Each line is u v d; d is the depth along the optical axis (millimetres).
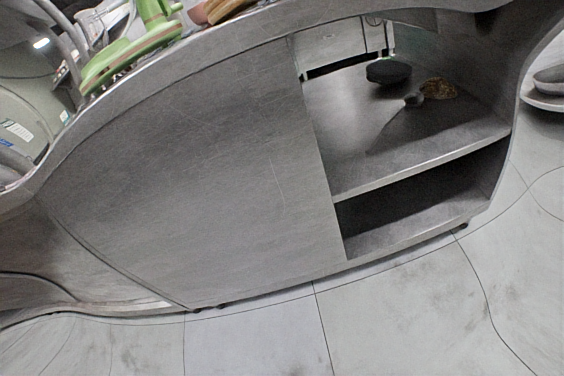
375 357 584
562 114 863
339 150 552
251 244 516
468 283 623
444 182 733
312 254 595
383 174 455
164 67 236
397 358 555
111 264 498
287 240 528
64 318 974
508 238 637
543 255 489
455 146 441
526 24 257
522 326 405
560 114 868
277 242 527
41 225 424
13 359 873
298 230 507
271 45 246
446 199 687
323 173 400
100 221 389
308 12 223
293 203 442
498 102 436
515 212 682
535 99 789
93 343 800
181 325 848
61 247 504
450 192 698
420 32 660
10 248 470
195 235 462
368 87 739
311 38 1839
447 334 536
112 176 326
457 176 729
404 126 540
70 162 287
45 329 951
